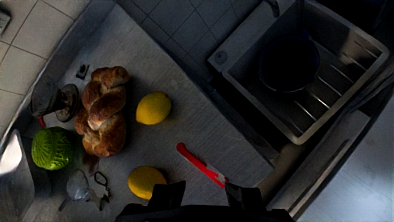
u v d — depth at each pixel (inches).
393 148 9.31
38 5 18.07
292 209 33.30
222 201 13.70
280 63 46.22
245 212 6.20
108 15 22.58
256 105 36.20
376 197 9.24
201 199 14.31
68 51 22.66
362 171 9.75
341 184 10.05
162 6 27.69
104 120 16.81
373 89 23.85
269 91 47.04
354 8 38.12
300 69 44.95
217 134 14.71
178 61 33.56
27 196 23.33
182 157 15.50
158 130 16.83
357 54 35.72
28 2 17.19
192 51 38.46
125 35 20.64
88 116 17.88
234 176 13.69
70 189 18.65
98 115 16.19
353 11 38.37
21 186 24.32
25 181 24.02
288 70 45.99
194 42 37.04
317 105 42.40
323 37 40.91
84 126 17.13
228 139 14.32
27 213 19.98
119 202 17.14
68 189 18.78
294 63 45.71
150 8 26.77
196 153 15.10
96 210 18.07
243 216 6.20
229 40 40.71
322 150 36.50
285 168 43.82
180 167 15.42
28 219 20.87
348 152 11.27
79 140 20.63
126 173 17.37
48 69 22.48
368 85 23.49
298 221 10.54
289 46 40.35
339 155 31.91
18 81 21.84
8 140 22.95
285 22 40.23
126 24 20.92
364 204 9.41
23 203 23.58
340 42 37.36
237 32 40.32
